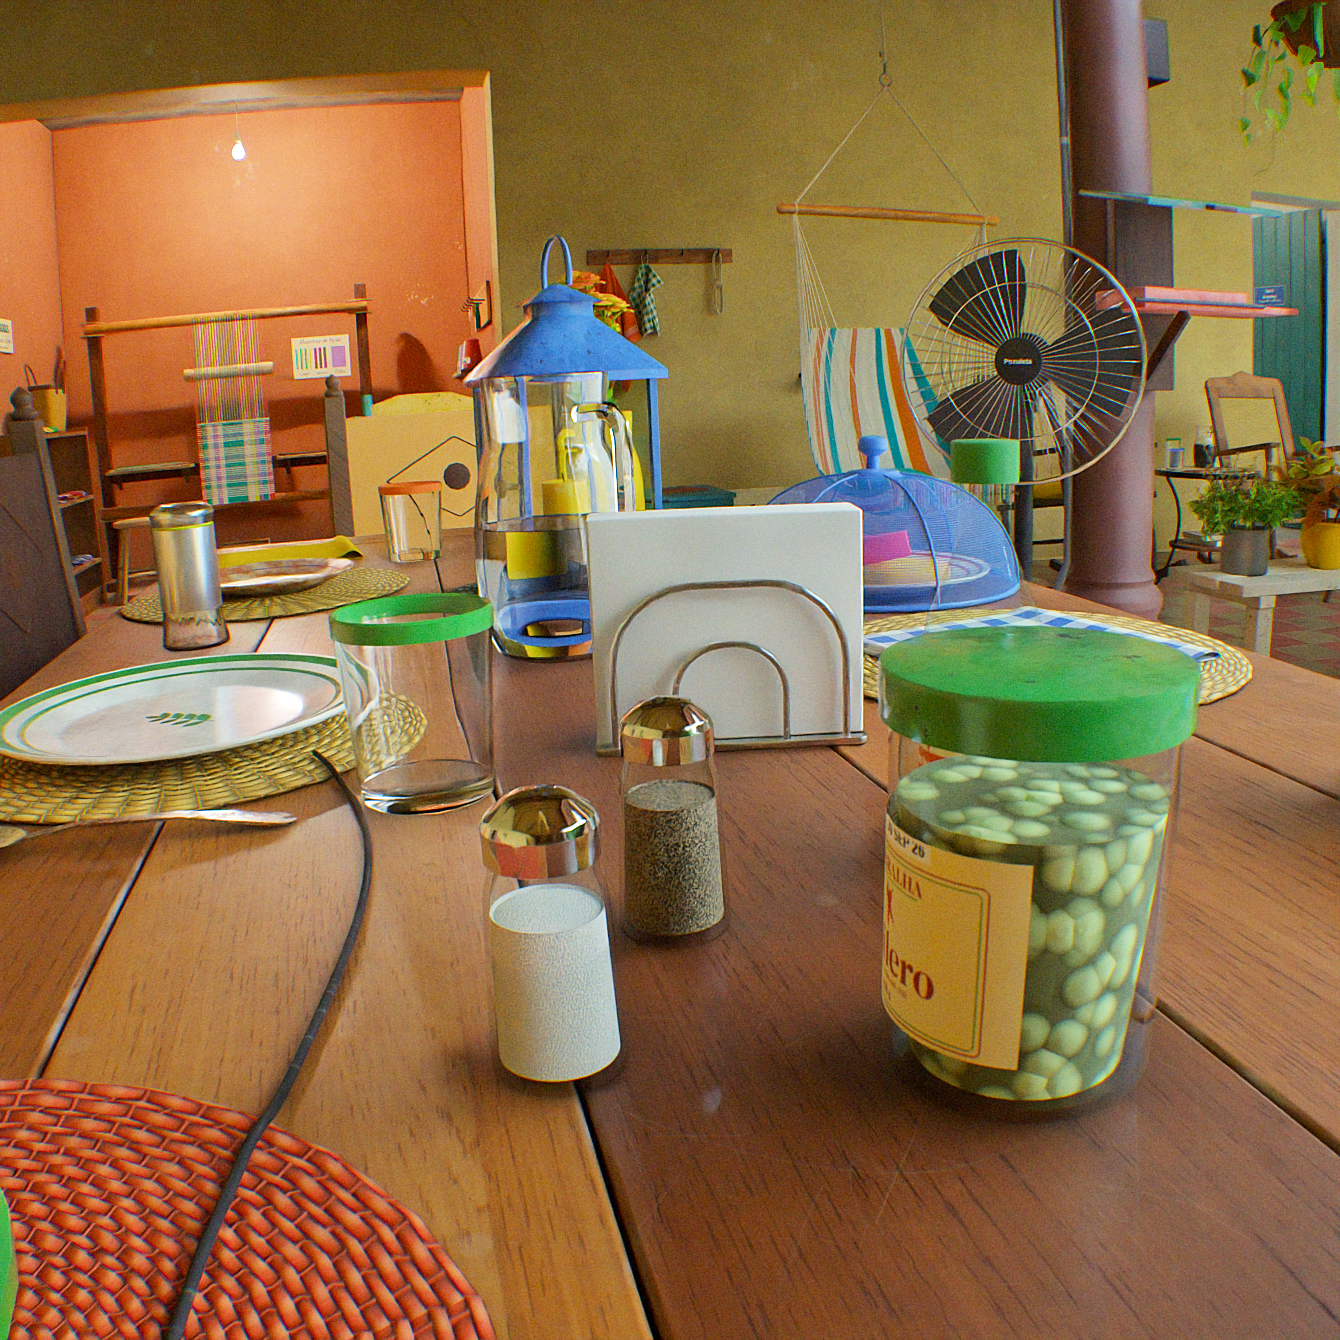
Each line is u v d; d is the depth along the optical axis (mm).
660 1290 239
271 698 730
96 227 6372
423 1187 276
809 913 425
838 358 4603
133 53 4441
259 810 556
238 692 749
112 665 903
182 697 742
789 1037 342
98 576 6036
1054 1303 225
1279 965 358
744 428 5513
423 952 405
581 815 308
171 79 4513
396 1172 282
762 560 606
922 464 4675
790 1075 322
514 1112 309
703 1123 301
